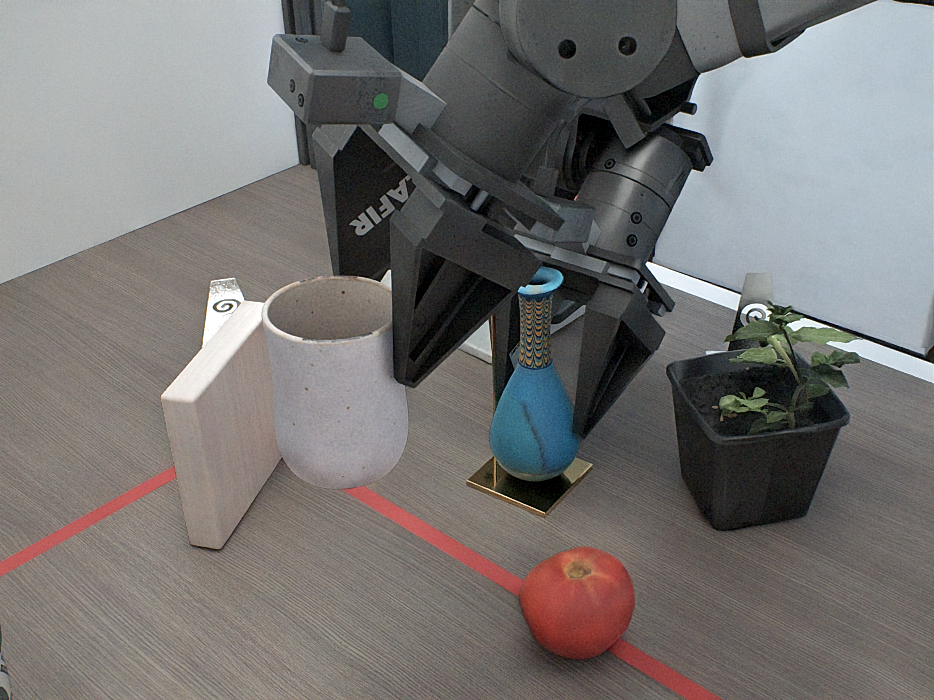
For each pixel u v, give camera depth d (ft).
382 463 1.889
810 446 2.371
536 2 1.397
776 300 7.690
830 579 2.356
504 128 1.672
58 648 2.250
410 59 9.111
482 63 1.652
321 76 1.511
